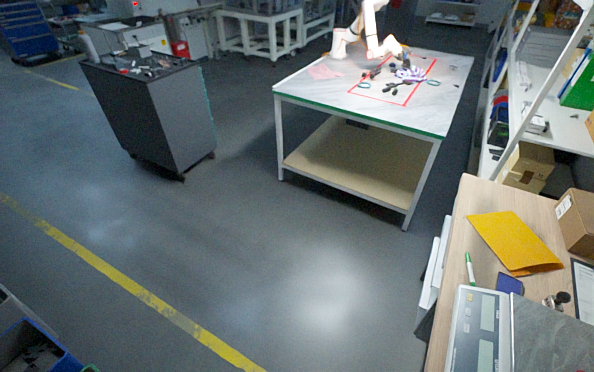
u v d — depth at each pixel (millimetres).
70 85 4101
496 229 1099
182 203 2357
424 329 1280
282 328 1622
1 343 1221
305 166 2402
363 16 2204
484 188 1290
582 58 1730
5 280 1807
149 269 1888
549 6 3894
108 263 1916
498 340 722
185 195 2430
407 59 2211
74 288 1777
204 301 1732
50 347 1315
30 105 3609
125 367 1460
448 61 2575
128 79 1989
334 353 1531
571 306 878
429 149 2639
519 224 1122
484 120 2844
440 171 2760
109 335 1574
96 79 2198
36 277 1827
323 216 2281
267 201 2396
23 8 4326
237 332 1601
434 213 2333
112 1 3647
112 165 2719
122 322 1628
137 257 1956
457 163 2865
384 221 2255
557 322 730
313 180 2616
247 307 1710
